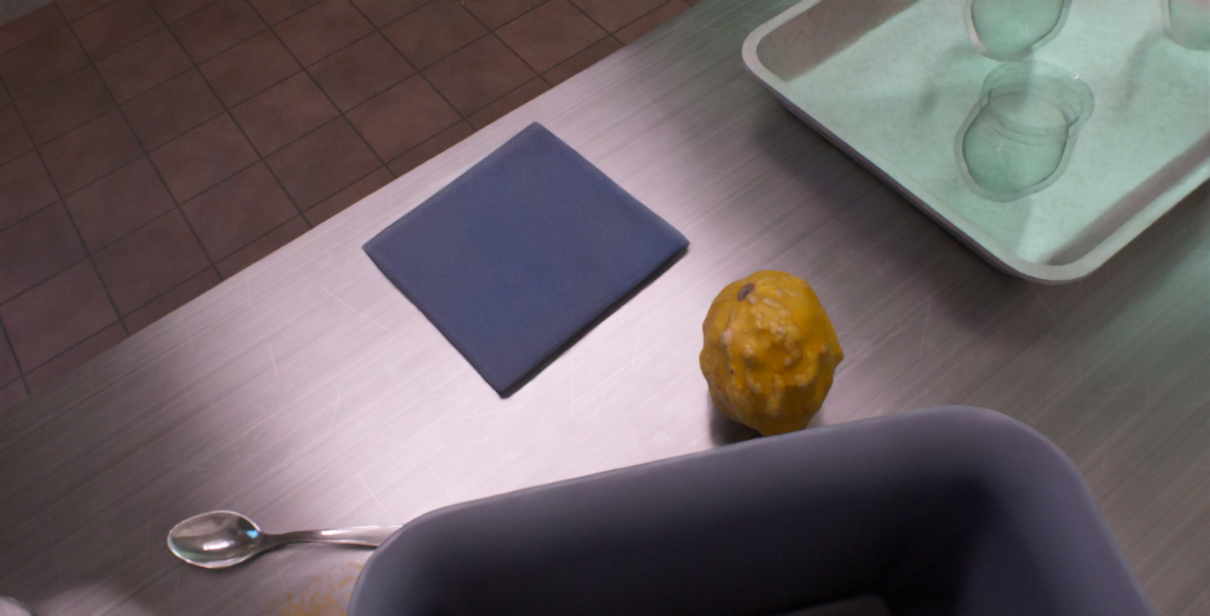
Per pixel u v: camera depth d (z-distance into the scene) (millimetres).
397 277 454
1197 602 339
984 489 251
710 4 561
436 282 451
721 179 480
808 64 515
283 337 450
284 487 404
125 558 392
